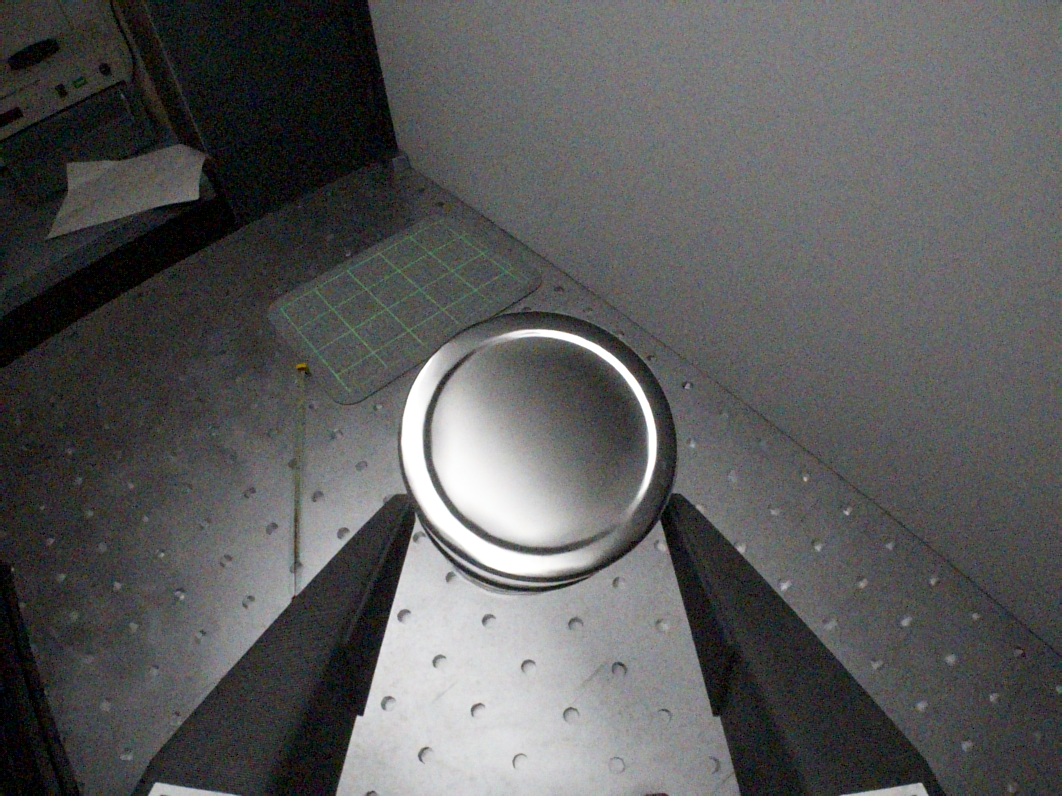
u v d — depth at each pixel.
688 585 0.127
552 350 0.150
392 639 0.478
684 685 0.447
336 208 0.850
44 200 0.932
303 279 0.756
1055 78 0.245
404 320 0.698
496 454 0.140
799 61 0.358
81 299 1.359
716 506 0.541
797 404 0.548
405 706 0.445
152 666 0.465
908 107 0.320
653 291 0.625
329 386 0.641
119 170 0.966
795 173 0.413
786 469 0.561
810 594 0.485
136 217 0.870
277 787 0.070
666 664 0.458
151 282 0.772
